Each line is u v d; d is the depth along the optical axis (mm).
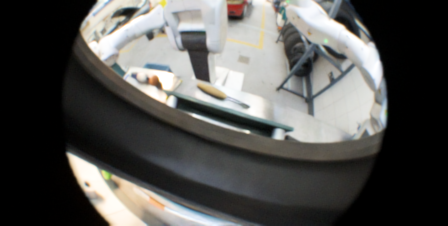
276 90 1390
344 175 55
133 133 184
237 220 98
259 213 136
